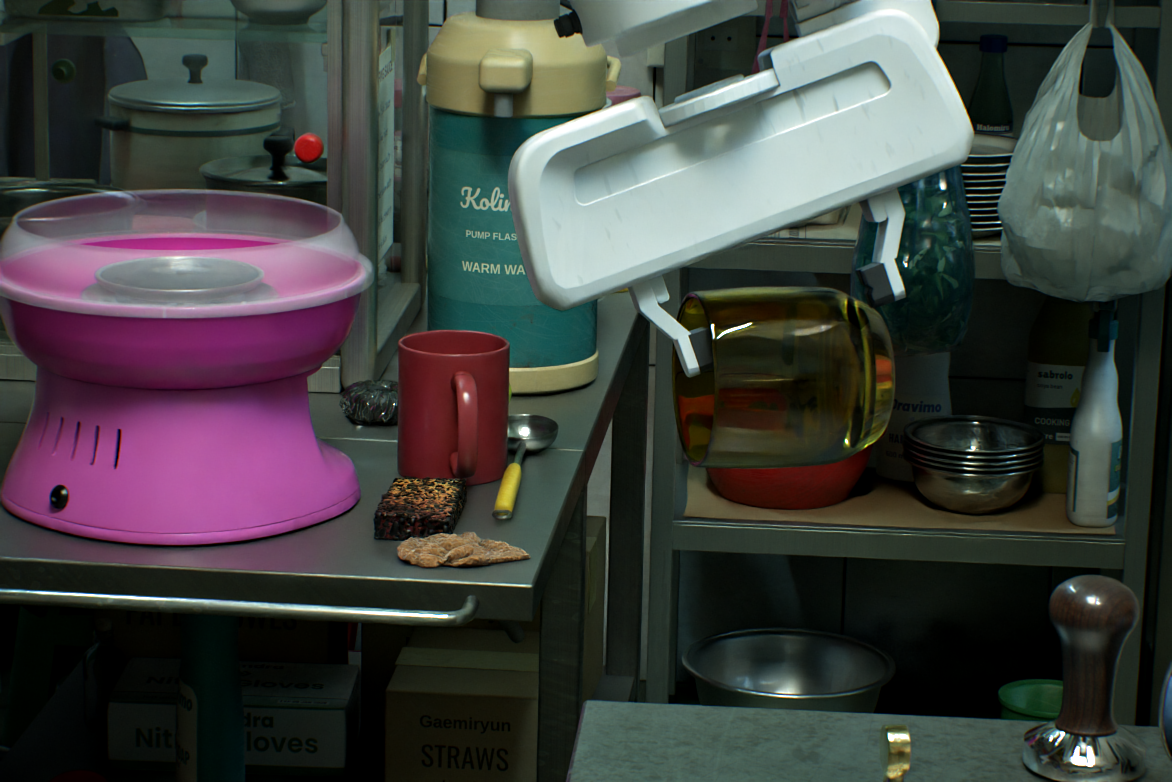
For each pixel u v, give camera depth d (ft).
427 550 6.743
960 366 12.215
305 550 6.816
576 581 7.788
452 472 7.333
